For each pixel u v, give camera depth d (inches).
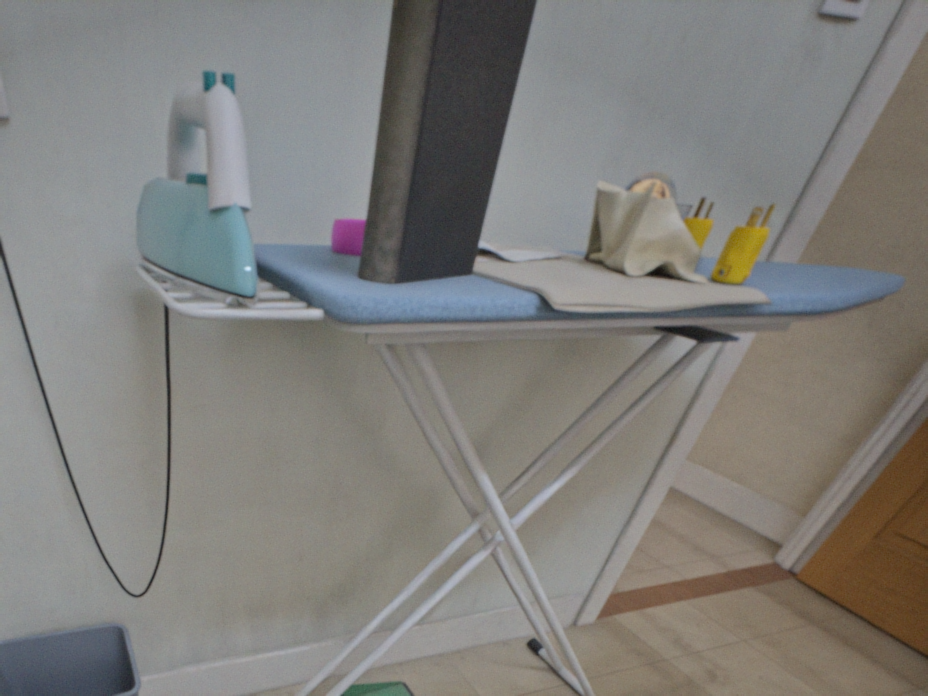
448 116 18.54
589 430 46.50
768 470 82.35
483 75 18.62
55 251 27.53
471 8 17.00
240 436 36.94
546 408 43.58
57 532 37.16
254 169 27.98
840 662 62.48
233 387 34.69
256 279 19.70
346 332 34.74
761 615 68.55
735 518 87.28
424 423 32.93
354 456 40.78
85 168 25.92
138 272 24.50
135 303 30.07
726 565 77.16
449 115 18.55
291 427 37.69
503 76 19.21
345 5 25.20
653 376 44.95
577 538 55.22
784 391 78.64
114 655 43.49
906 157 63.66
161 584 42.65
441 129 18.63
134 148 26.02
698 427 49.63
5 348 29.49
